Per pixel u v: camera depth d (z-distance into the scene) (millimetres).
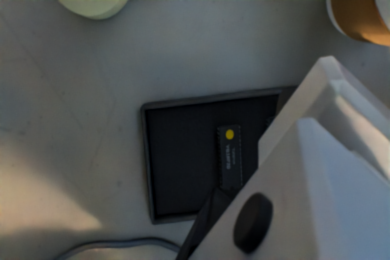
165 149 234
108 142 239
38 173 240
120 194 244
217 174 238
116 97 235
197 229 97
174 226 249
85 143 238
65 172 240
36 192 241
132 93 235
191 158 236
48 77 231
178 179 237
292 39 234
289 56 236
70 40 228
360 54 238
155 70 233
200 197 240
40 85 231
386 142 51
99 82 233
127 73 233
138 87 234
